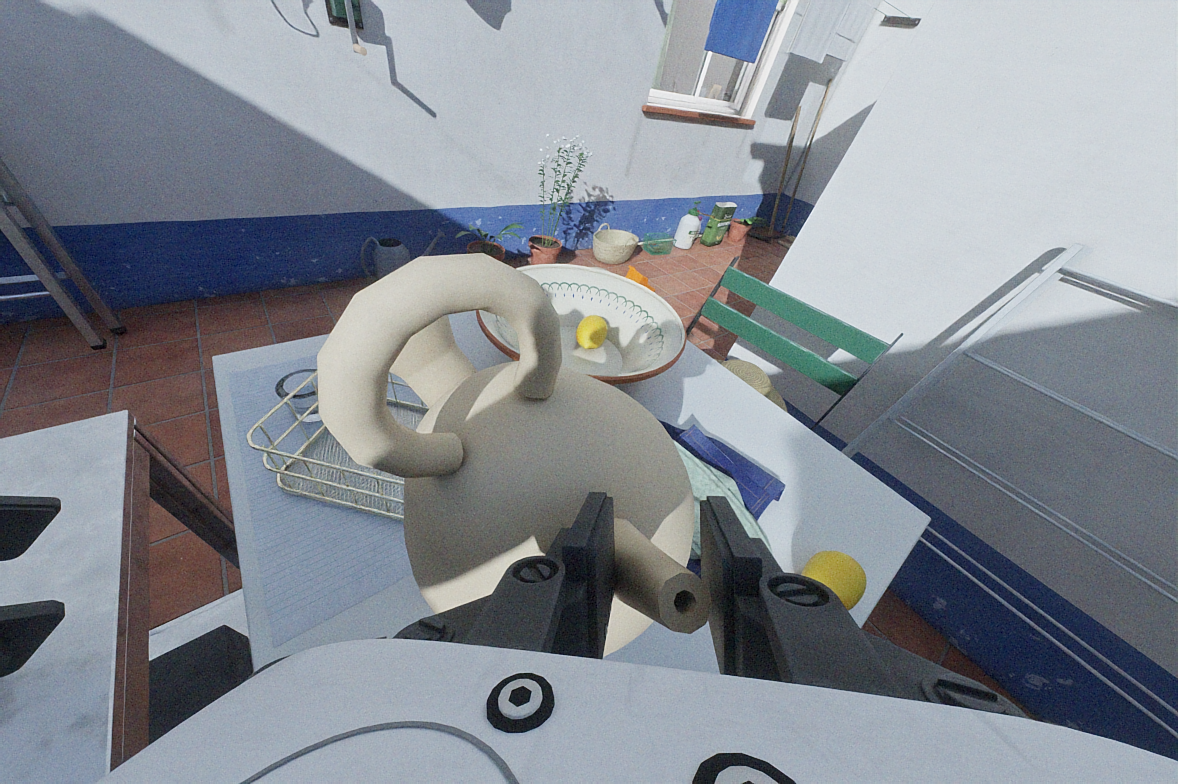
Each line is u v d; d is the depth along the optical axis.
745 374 1.055
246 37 1.340
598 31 1.984
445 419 0.158
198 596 0.927
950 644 1.146
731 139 3.074
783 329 1.250
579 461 0.143
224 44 1.323
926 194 0.884
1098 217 0.711
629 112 2.391
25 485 0.406
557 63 1.970
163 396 1.330
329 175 1.728
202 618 0.781
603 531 0.093
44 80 1.171
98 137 1.297
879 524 0.545
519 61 1.867
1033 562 0.940
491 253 2.224
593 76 2.119
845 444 1.209
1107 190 0.695
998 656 1.062
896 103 0.875
